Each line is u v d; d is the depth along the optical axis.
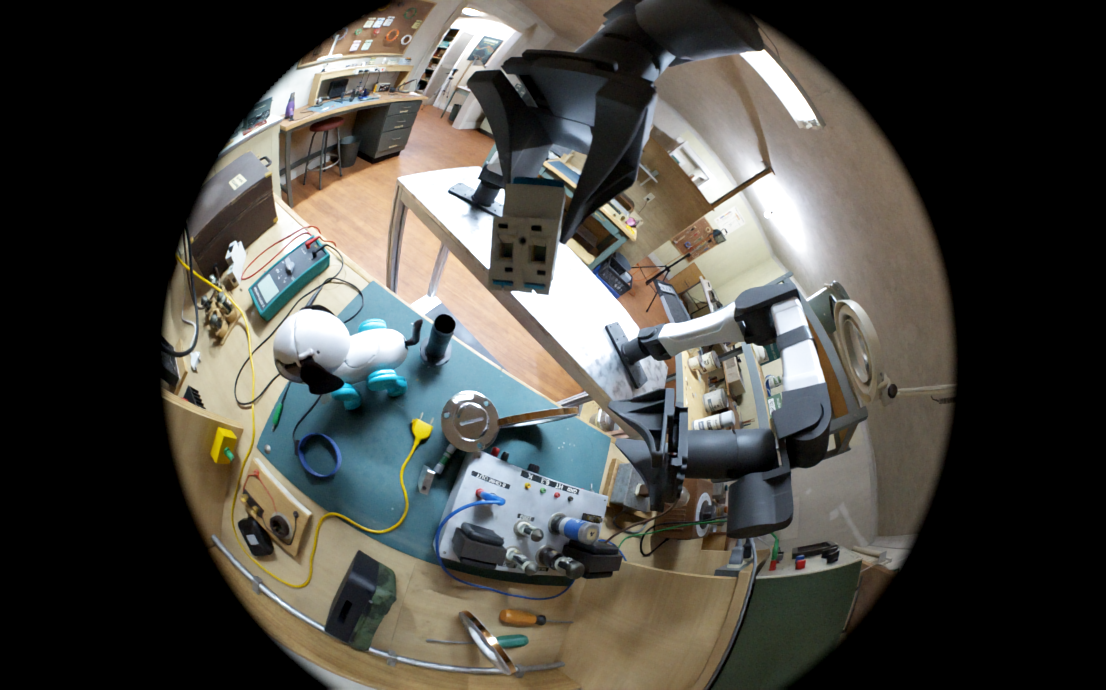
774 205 1.520
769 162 0.947
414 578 0.201
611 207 1.612
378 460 0.252
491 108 0.070
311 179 0.726
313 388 0.141
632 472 0.459
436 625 0.167
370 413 0.268
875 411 0.621
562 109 0.077
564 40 0.997
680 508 0.499
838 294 0.433
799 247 1.555
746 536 0.131
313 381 0.133
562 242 0.155
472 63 1.203
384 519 0.220
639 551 0.469
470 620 0.165
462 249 0.450
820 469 1.180
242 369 0.114
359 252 1.033
